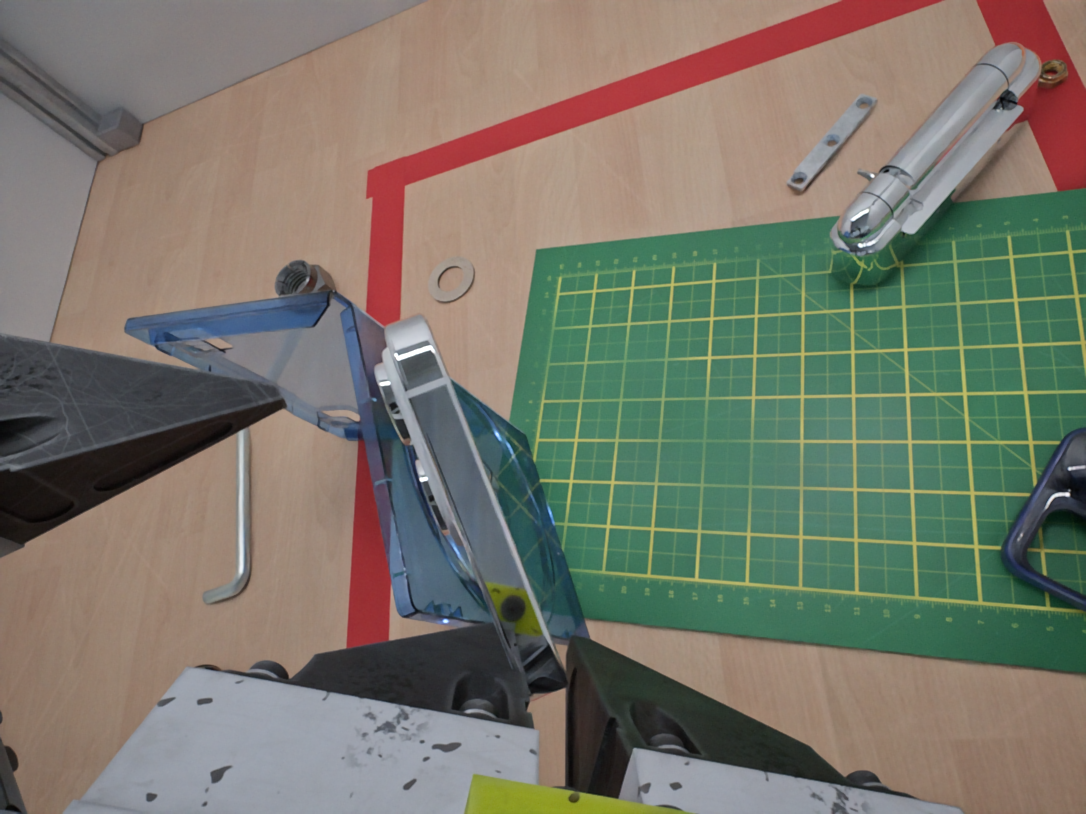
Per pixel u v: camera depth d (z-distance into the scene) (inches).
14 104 26.86
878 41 17.60
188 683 3.13
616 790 3.50
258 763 2.80
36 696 20.10
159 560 20.25
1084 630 11.75
